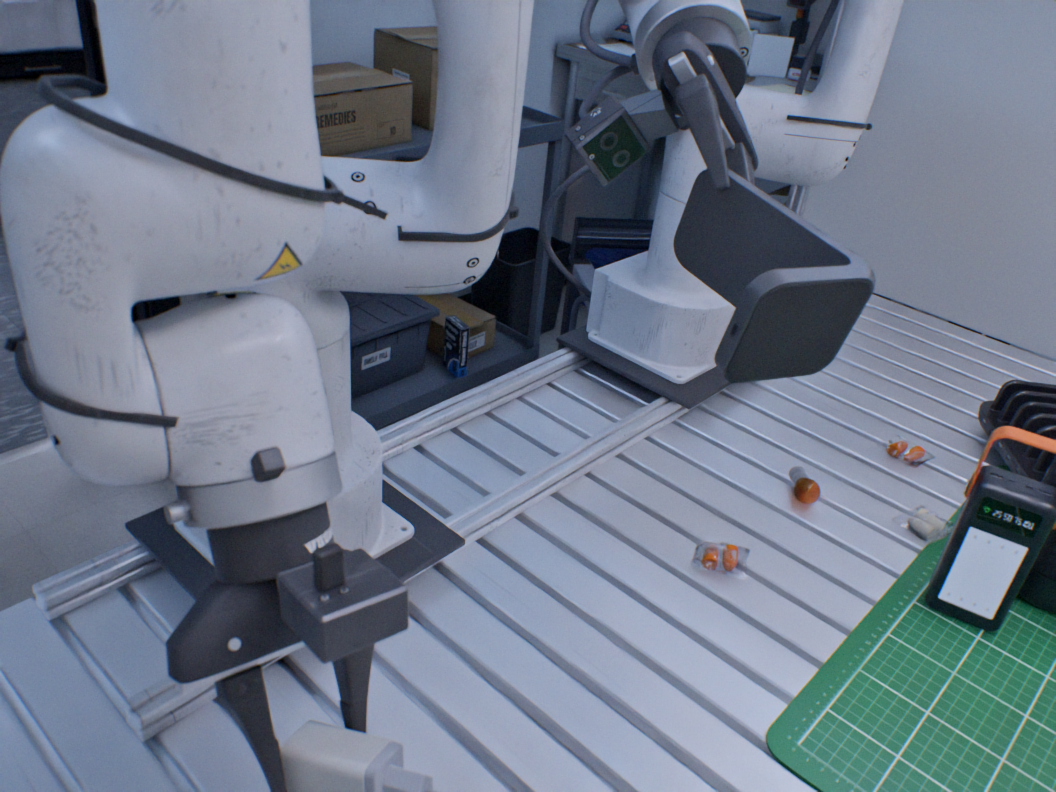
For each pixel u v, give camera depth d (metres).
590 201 3.305
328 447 0.429
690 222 0.538
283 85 0.340
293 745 0.443
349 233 0.498
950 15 1.051
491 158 0.465
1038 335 1.099
